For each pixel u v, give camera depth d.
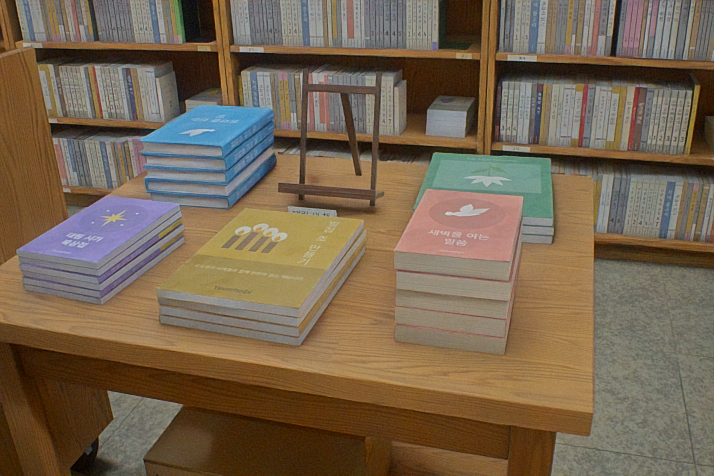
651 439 1.688
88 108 2.836
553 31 2.238
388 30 2.382
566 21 2.217
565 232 1.005
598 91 2.277
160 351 0.777
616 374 1.920
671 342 2.046
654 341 2.053
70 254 0.856
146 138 1.109
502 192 1.045
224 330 0.794
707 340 2.048
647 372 1.923
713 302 2.234
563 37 2.239
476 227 0.774
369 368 0.732
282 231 0.924
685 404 1.798
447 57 2.343
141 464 1.662
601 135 2.334
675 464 1.611
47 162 1.332
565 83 2.312
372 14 2.372
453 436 0.766
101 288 0.851
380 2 2.350
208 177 1.099
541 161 1.158
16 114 1.242
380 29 2.388
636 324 2.136
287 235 0.913
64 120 2.866
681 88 2.242
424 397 0.704
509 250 0.721
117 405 1.859
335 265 0.855
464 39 2.522
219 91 2.839
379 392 0.717
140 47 2.635
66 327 0.815
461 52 2.325
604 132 2.327
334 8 2.400
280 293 0.781
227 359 0.755
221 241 0.903
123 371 0.863
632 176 2.379
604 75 2.531
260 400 0.821
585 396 0.681
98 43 2.677
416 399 0.708
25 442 0.962
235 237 0.912
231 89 2.601
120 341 0.789
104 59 2.850
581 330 0.782
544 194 1.034
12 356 0.897
